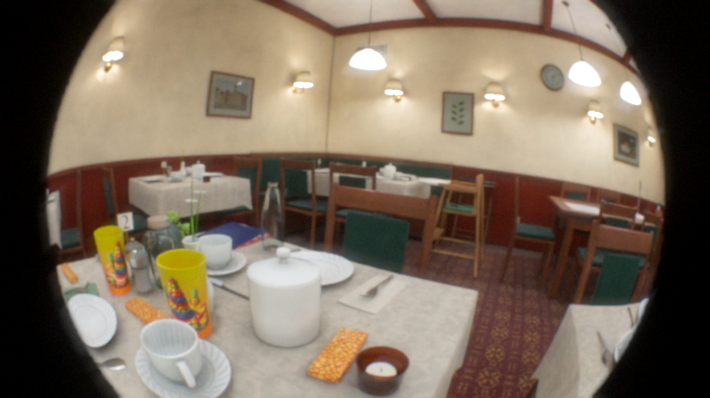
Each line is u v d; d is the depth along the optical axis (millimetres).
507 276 2440
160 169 2239
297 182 2646
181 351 296
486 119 3303
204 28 2280
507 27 2875
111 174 1327
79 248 1060
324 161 4325
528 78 2939
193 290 348
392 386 321
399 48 3721
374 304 541
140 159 2014
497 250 3190
